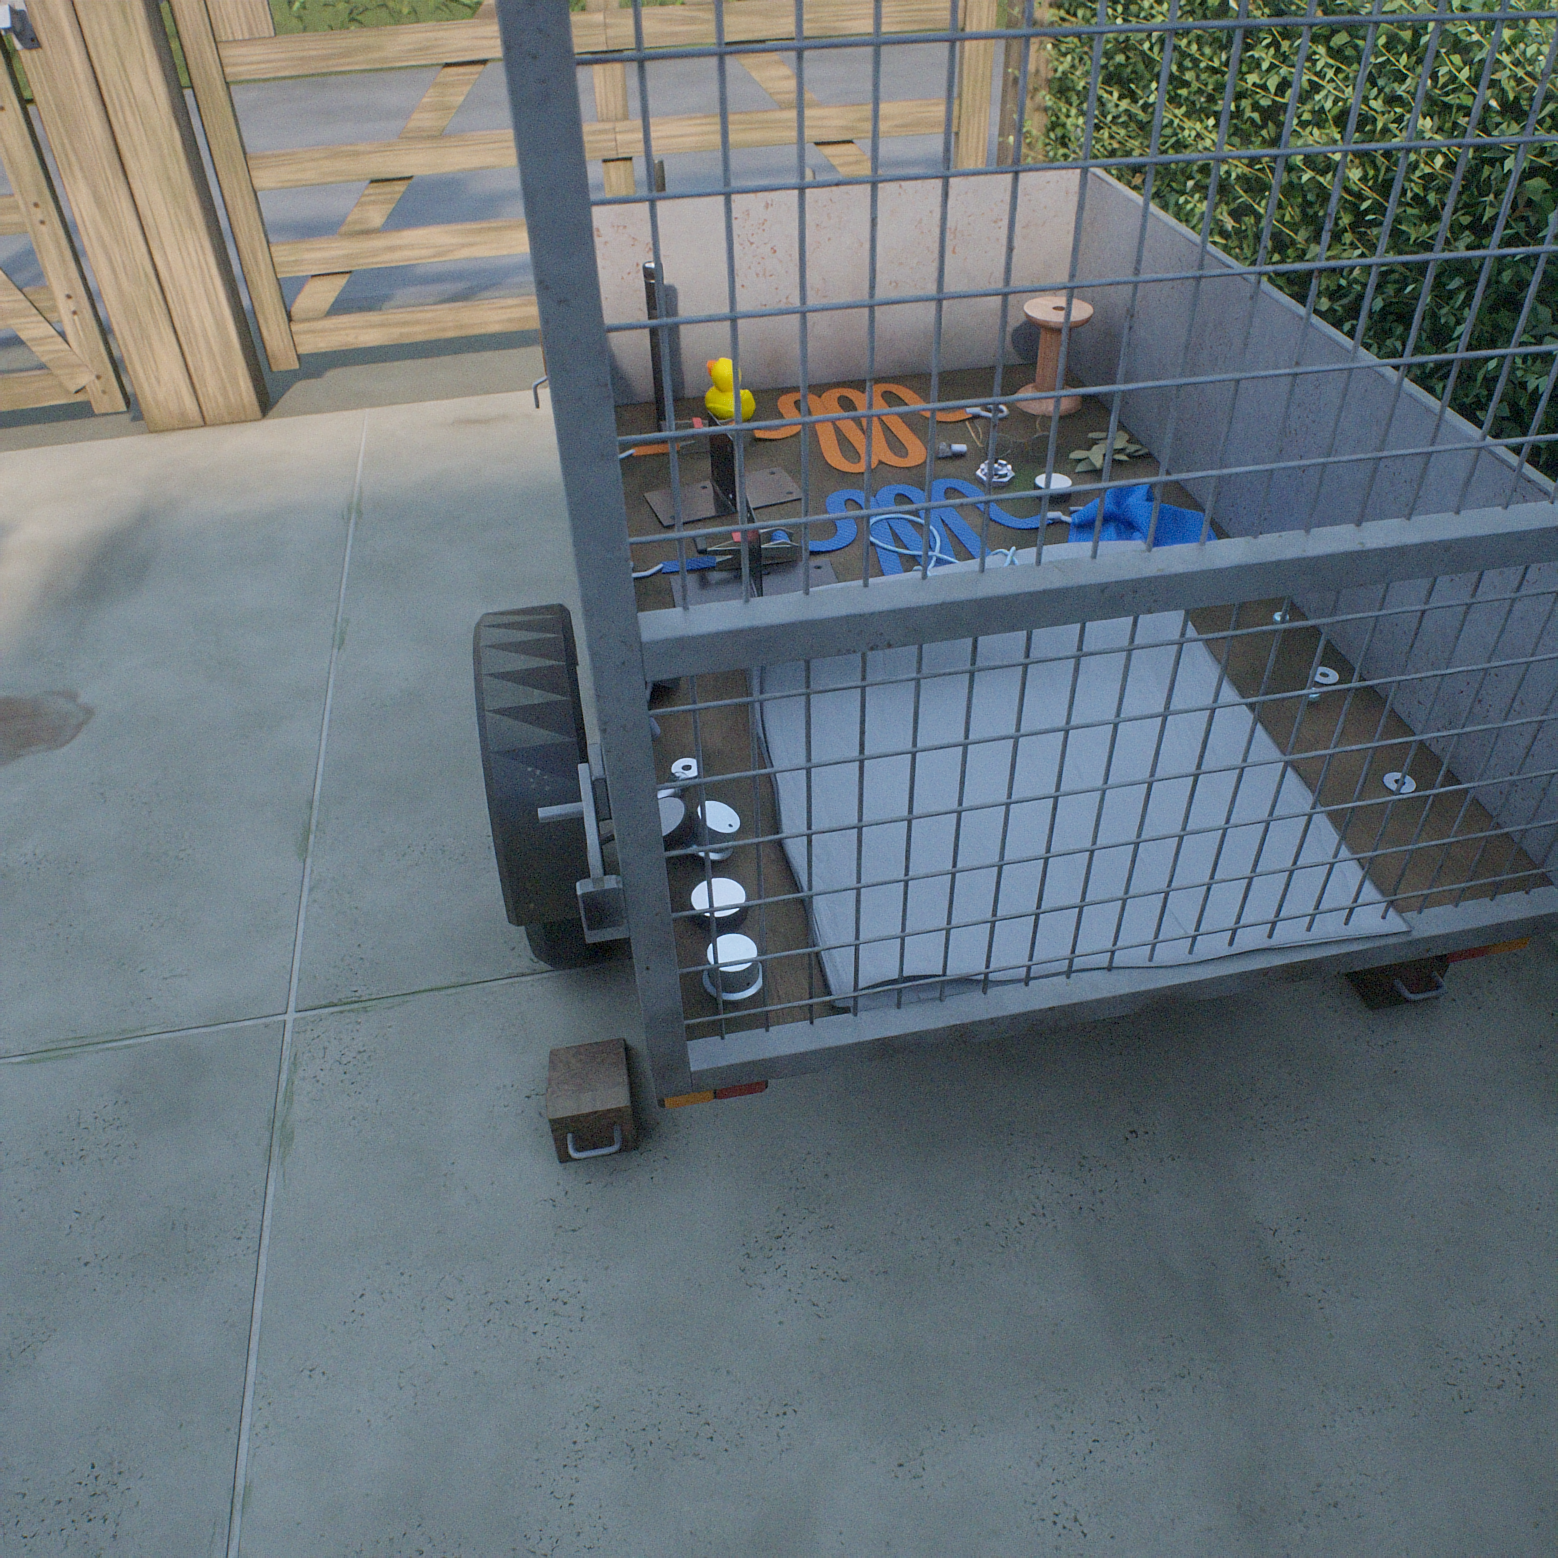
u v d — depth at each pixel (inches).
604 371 23.95
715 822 44.89
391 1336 48.47
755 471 68.73
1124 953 41.34
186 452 109.16
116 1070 58.45
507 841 50.81
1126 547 57.65
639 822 31.43
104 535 98.14
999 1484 43.84
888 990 38.99
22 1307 49.47
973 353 78.43
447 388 117.92
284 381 120.52
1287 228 81.05
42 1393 46.79
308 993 61.86
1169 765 48.70
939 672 31.41
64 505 102.30
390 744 76.84
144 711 80.10
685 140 110.24
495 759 50.98
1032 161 112.58
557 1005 60.99
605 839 41.12
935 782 48.35
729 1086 39.15
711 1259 50.72
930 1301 49.13
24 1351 48.06
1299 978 41.60
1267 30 75.86
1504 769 45.44
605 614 27.40
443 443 108.82
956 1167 53.68
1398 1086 56.12
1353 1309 48.28
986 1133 54.93
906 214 72.10
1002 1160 53.88
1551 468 62.02
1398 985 57.98
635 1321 48.78
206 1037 59.87
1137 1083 56.70
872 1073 57.52
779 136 111.56
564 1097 52.91
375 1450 45.16
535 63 20.37
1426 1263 49.61
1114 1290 49.24
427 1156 54.66
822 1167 53.85
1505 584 43.99
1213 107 83.19
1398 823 46.40
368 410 114.88
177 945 64.50
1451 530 30.96
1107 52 99.01
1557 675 42.16
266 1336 48.51
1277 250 82.58
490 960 63.28
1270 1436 44.75
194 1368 47.54
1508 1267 49.33
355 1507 43.65
